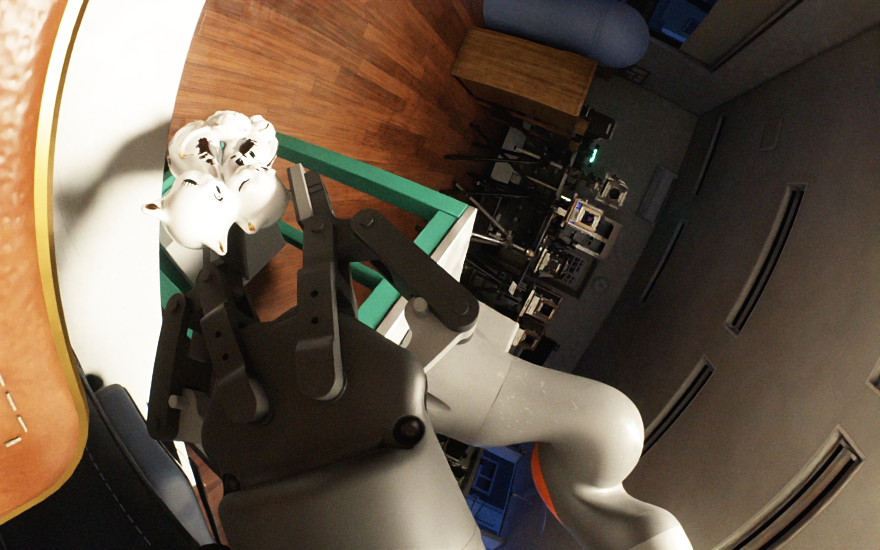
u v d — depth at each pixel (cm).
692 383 200.6
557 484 42.0
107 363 19.7
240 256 13.3
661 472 175.7
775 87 164.4
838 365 69.5
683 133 378.7
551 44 169.3
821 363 81.9
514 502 422.6
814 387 81.2
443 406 44.5
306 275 10.2
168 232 9.8
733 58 190.1
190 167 12.8
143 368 24.0
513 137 354.2
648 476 187.4
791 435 83.4
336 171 56.5
